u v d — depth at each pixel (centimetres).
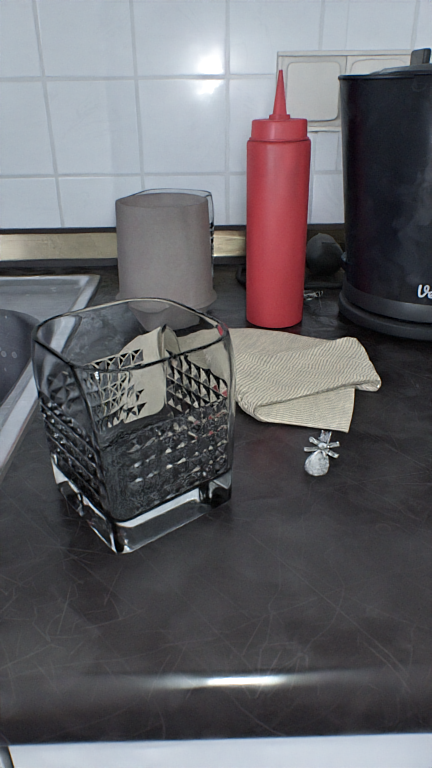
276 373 42.5
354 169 47.9
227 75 64.8
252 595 25.1
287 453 34.8
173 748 24.8
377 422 37.8
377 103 44.6
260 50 63.7
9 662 22.3
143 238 47.4
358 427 37.3
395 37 63.5
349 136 47.1
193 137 67.6
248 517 29.6
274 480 32.4
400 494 31.2
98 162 68.6
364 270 50.2
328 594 25.1
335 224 71.9
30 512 30.2
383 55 63.6
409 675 21.9
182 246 47.9
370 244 49.0
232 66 64.4
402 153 44.7
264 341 49.3
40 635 23.4
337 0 61.8
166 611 24.4
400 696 21.7
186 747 24.8
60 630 23.6
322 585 25.5
